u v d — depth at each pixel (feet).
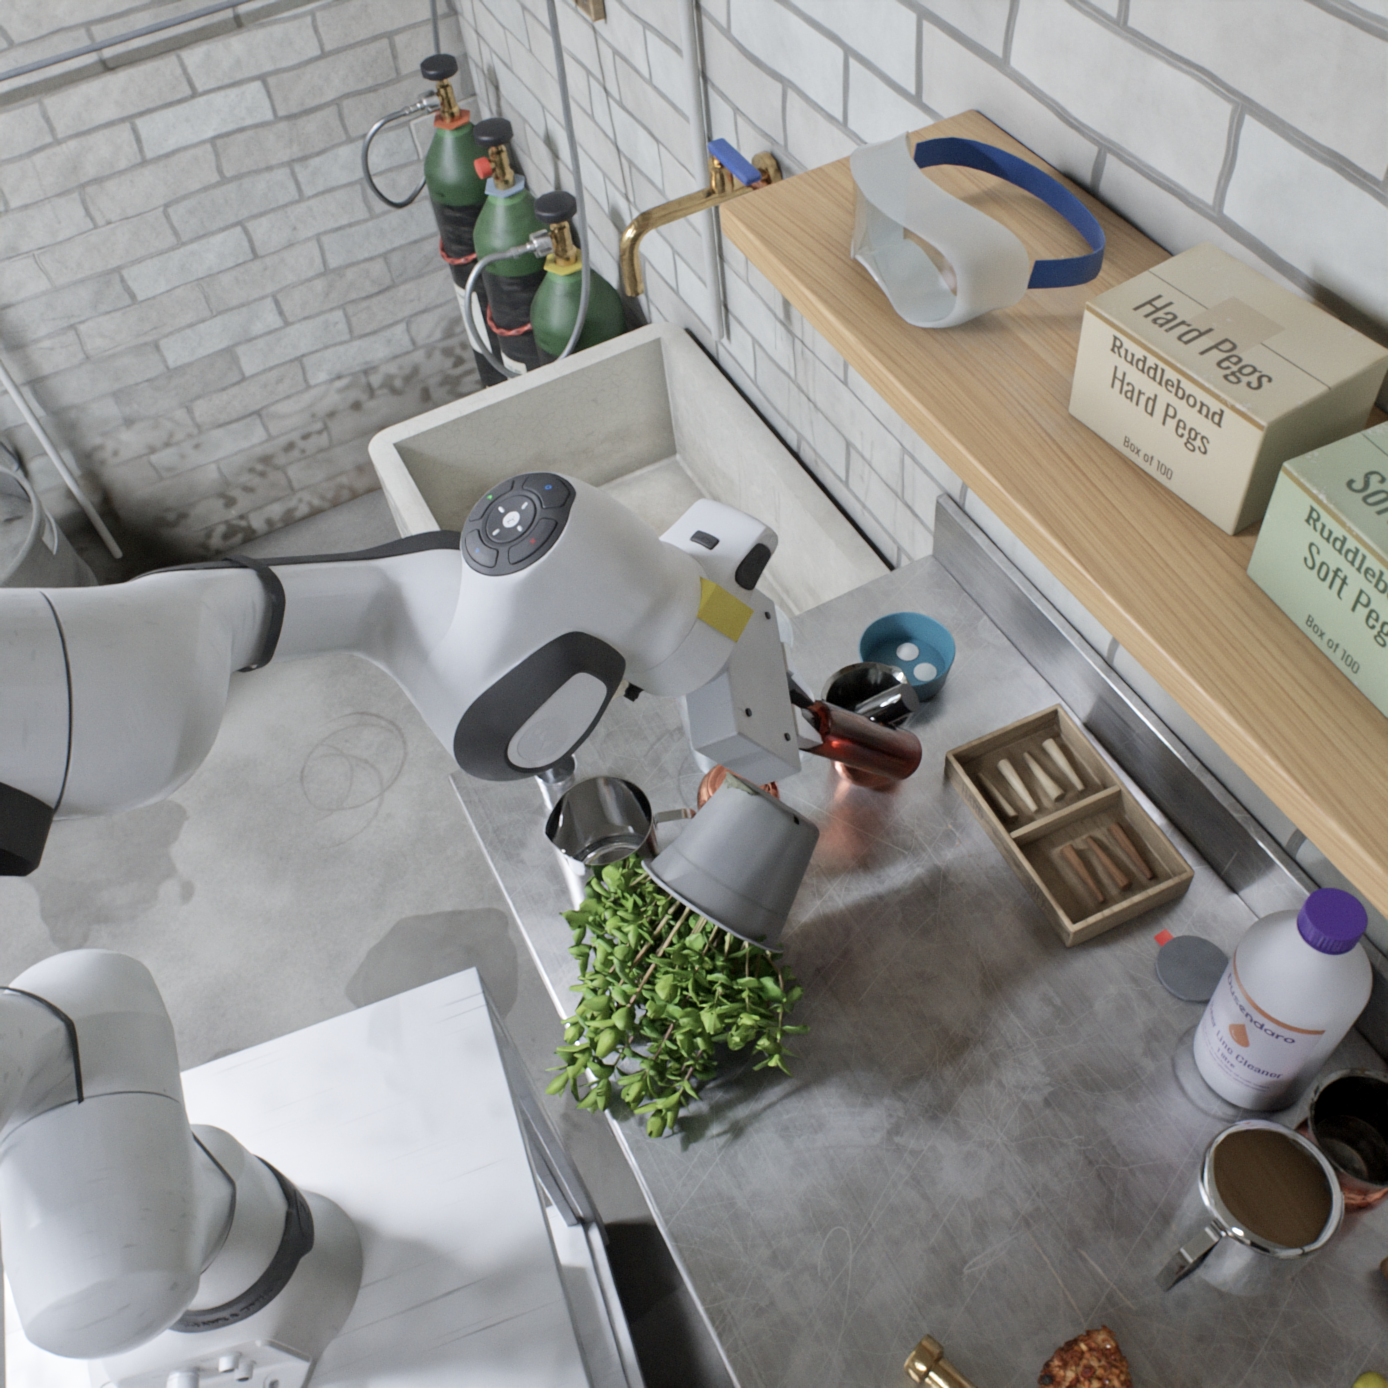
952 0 3.235
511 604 2.386
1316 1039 2.942
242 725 8.225
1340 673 2.168
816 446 5.248
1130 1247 3.143
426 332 8.734
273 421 8.668
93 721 1.953
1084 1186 3.238
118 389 8.028
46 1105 2.592
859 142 3.936
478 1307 3.492
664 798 4.053
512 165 7.713
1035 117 3.132
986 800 3.916
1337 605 2.114
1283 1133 2.920
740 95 4.542
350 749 8.026
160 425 8.319
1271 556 2.228
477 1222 3.627
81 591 2.070
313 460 9.014
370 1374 3.418
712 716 2.830
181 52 6.911
